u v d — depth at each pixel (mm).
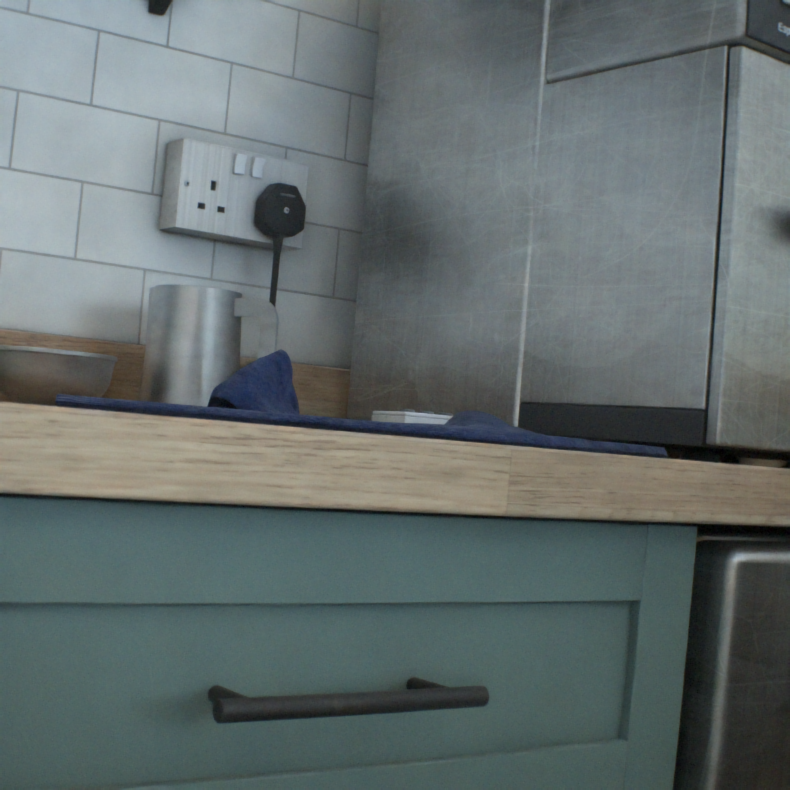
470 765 795
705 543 929
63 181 1276
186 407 817
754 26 1038
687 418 1054
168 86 1337
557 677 845
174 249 1349
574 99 1183
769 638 923
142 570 665
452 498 742
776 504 912
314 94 1440
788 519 920
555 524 828
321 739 741
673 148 1085
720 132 1047
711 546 923
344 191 1468
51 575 636
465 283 1286
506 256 1242
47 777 645
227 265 1386
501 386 1234
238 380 936
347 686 750
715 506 873
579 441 872
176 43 1340
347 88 1465
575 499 797
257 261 1407
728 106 1043
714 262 1044
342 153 1464
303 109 1433
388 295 1384
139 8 1314
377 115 1424
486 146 1276
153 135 1330
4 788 632
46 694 644
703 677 914
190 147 1316
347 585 738
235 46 1381
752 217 1046
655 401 1083
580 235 1166
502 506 763
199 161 1322
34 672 640
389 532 754
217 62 1369
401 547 759
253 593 703
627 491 823
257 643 714
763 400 1060
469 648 801
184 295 1188
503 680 819
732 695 903
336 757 747
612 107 1145
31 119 1253
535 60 1228
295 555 717
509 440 831
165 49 1333
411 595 764
